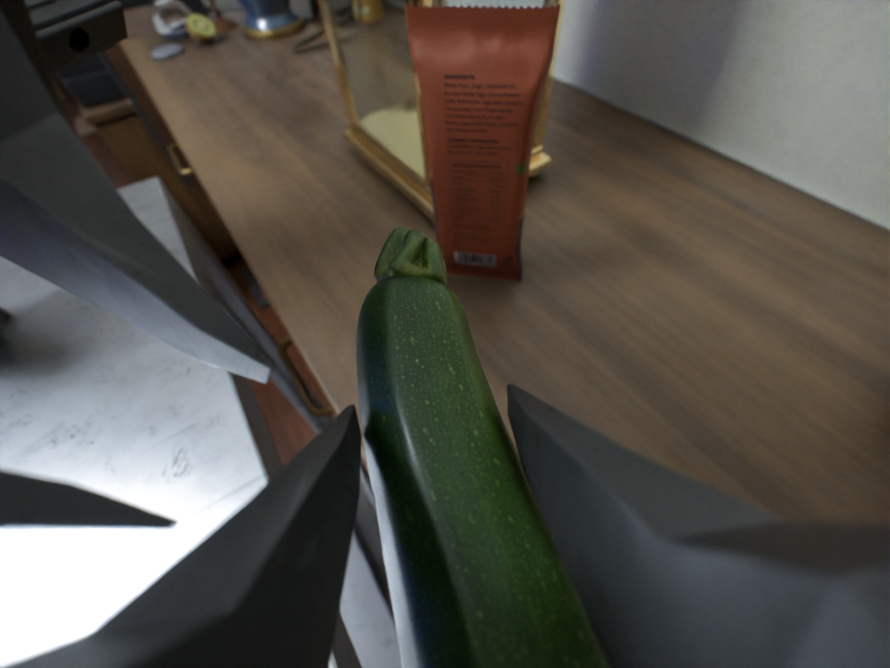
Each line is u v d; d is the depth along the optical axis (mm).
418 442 89
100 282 80
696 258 358
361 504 960
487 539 80
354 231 402
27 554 218
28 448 255
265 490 68
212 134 534
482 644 71
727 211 393
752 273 344
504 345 312
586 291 341
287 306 347
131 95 940
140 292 75
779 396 277
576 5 521
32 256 86
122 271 71
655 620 53
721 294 332
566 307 332
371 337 104
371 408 99
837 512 233
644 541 52
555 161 458
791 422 265
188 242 412
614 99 543
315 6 784
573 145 476
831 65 356
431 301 105
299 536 62
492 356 307
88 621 199
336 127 529
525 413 87
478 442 91
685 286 339
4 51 65
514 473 90
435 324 102
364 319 108
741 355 297
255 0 696
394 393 95
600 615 69
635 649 60
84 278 82
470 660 70
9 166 65
